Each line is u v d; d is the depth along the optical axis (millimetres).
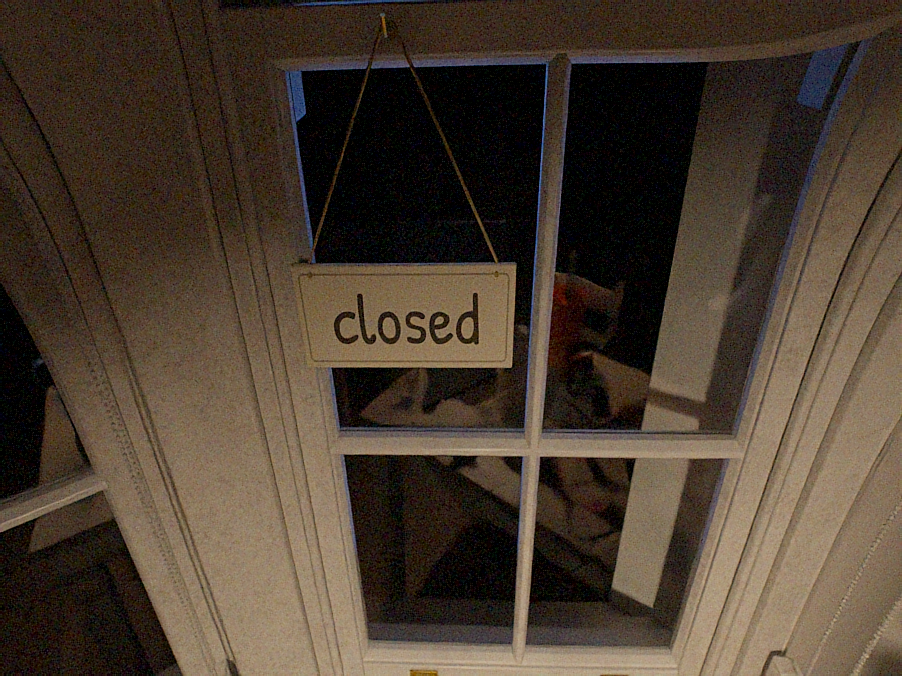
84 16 416
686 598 785
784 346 560
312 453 657
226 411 591
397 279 515
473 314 529
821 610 804
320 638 801
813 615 785
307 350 557
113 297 500
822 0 423
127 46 425
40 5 408
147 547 675
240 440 610
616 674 843
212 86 450
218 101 457
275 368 580
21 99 431
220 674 749
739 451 636
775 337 565
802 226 514
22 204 452
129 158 460
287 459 639
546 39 439
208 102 455
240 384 575
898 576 1032
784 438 606
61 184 458
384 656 863
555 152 486
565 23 433
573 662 847
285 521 689
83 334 509
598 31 434
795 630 755
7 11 406
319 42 447
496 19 434
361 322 539
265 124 479
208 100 455
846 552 730
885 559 902
